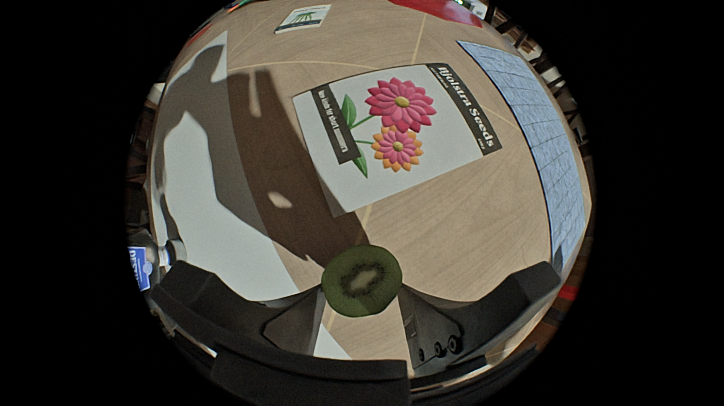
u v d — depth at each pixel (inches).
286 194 6.09
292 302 2.75
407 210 6.07
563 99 18.47
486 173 6.25
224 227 5.88
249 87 6.67
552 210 5.95
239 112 6.49
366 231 5.98
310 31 7.20
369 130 6.24
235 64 6.97
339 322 5.60
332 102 6.39
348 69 6.73
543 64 6.50
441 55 7.01
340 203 5.98
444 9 8.06
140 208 34.45
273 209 6.03
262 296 5.61
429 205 6.09
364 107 6.35
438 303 2.60
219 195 6.02
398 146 6.19
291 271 5.80
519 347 23.15
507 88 6.76
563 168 6.30
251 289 5.63
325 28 7.23
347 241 5.94
